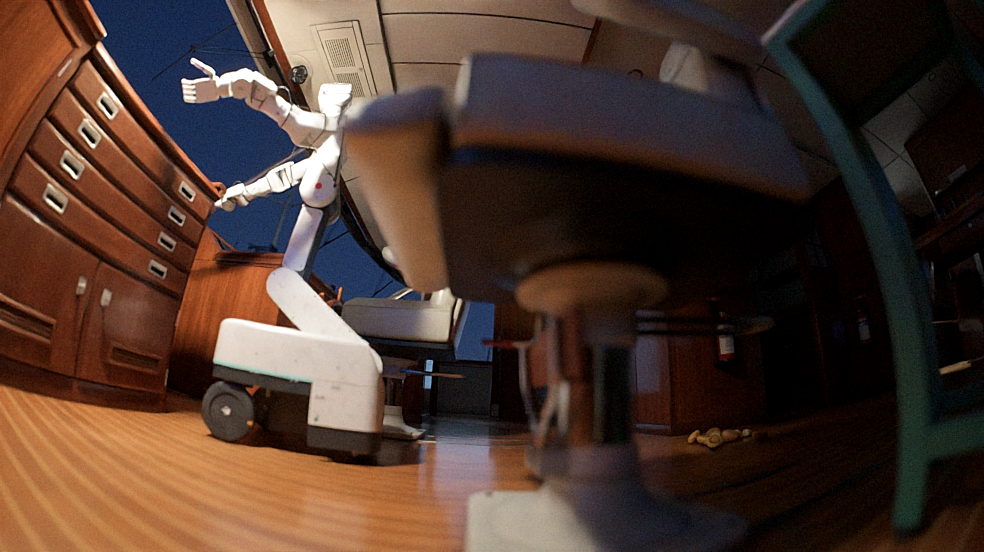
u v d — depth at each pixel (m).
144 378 0.670
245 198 1.390
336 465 0.793
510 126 0.357
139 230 0.658
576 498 0.405
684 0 0.490
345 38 1.421
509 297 0.783
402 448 1.264
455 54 1.630
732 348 1.797
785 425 1.341
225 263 1.686
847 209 2.090
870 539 0.157
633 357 2.349
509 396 4.334
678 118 0.387
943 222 0.608
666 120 0.383
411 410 2.641
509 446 1.569
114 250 0.560
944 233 0.606
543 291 0.555
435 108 0.354
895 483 0.240
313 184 1.198
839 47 0.343
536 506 0.441
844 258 2.147
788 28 0.352
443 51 1.608
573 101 0.374
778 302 3.049
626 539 0.321
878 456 0.396
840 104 0.433
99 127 0.424
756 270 3.449
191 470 0.411
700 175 0.385
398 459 1.023
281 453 0.779
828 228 2.347
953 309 0.773
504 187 0.389
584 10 0.519
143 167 0.637
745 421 1.743
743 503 0.454
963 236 0.493
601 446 0.437
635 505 0.390
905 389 0.188
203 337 1.514
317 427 0.821
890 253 0.233
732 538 0.283
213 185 1.017
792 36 0.349
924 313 0.300
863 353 1.831
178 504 0.268
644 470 0.901
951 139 0.903
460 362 5.318
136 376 0.635
